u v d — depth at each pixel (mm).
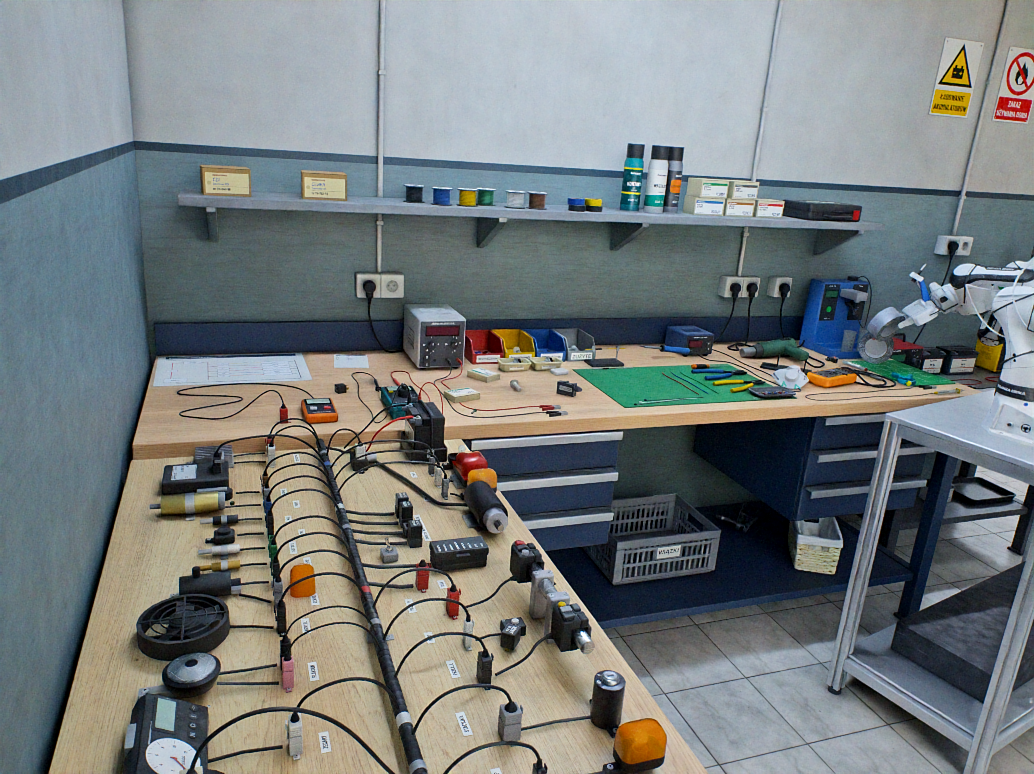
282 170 2403
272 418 1974
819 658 2682
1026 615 1991
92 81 1563
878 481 2295
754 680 2545
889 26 2965
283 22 2282
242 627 1181
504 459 2131
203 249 2396
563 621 1112
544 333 2788
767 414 2353
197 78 2252
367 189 2505
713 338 2857
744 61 2809
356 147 2455
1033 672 2401
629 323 2939
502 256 2727
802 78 2909
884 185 3184
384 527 1518
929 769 2228
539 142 2647
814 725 2364
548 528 2250
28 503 944
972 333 3608
